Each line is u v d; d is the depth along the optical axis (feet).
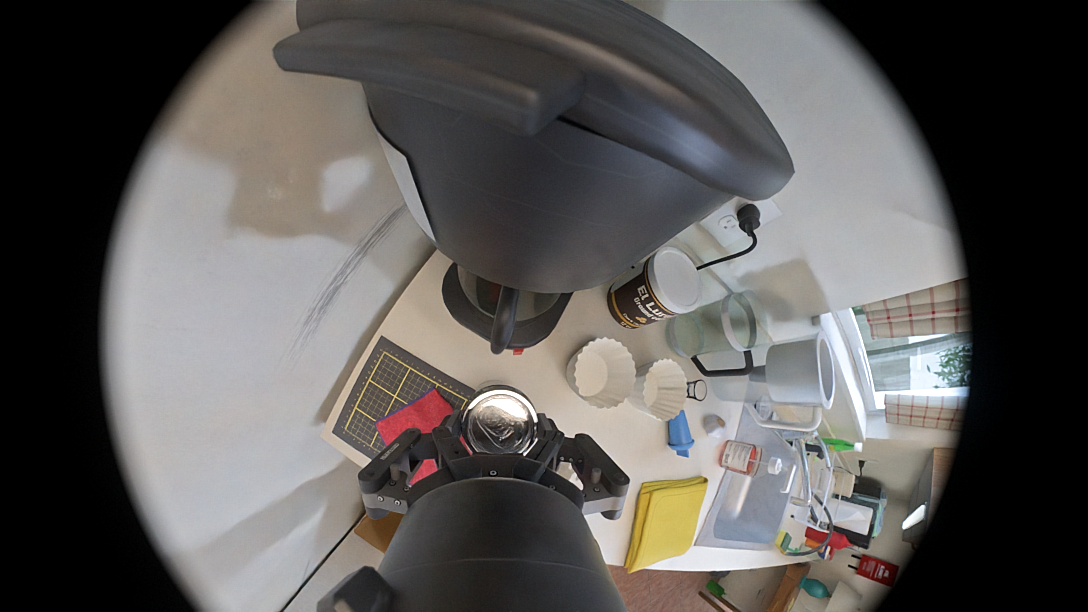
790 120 0.370
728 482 1.321
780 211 0.655
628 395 1.016
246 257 0.300
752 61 0.300
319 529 1.190
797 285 0.864
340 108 0.306
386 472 0.280
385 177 0.594
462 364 1.072
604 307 1.315
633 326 1.257
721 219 0.889
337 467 1.246
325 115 0.288
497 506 0.164
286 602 0.727
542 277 0.323
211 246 0.208
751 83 0.361
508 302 0.569
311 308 0.589
